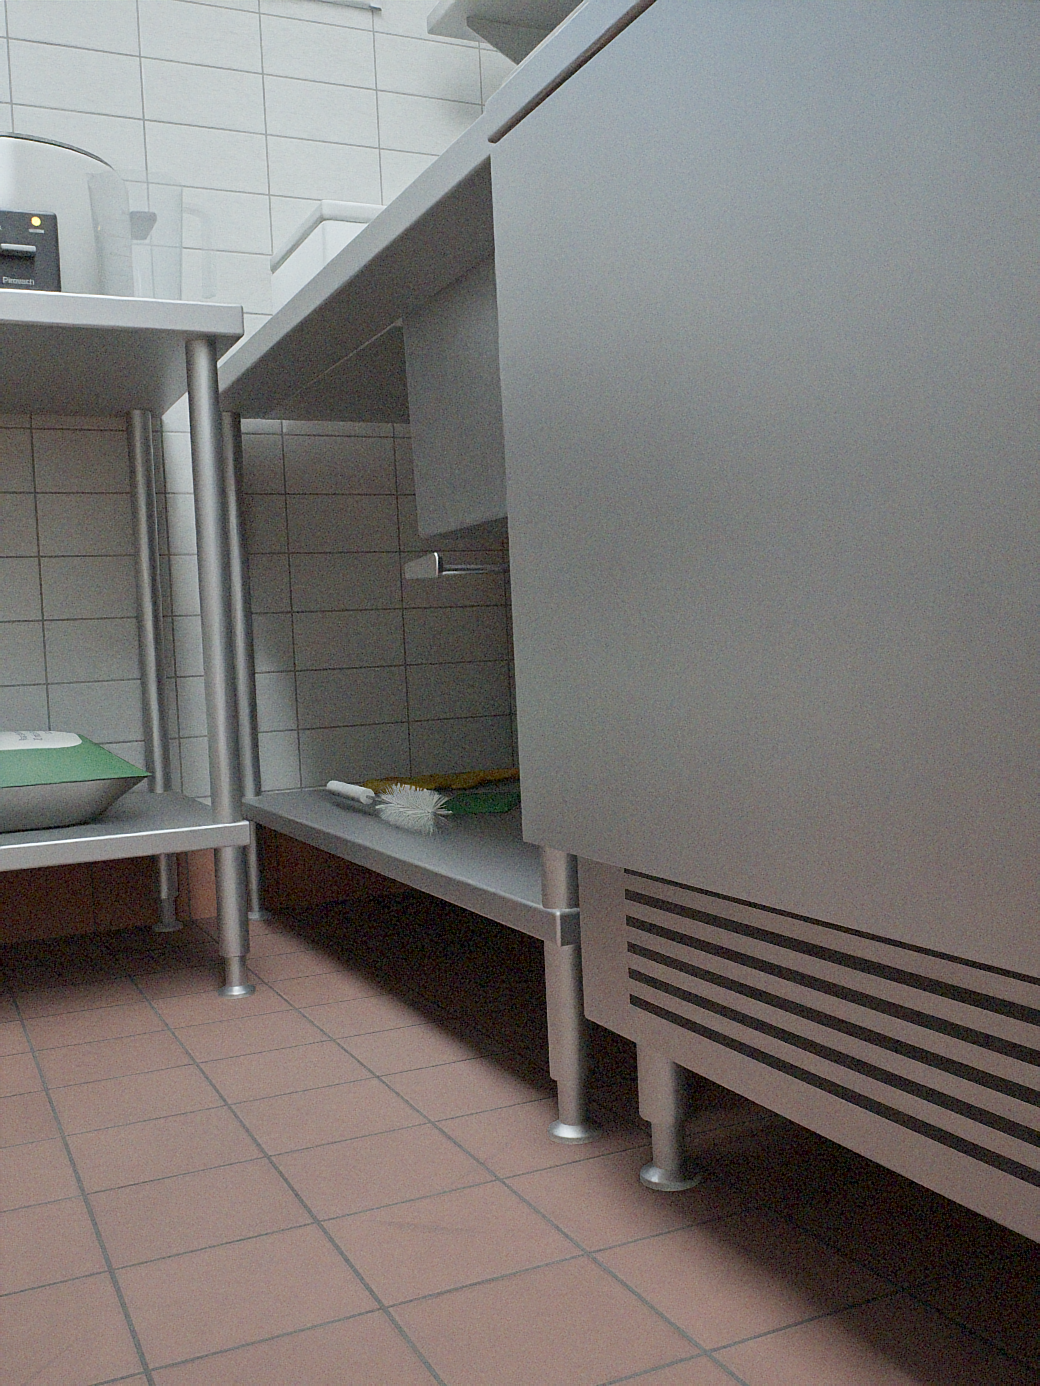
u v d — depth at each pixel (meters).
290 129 2.247
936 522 0.616
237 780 1.674
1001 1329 0.801
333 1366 0.795
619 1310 0.845
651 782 0.865
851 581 0.673
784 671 0.728
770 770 0.745
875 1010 0.749
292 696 2.262
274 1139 1.174
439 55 2.359
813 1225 0.953
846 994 0.771
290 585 2.258
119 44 2.127
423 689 2.363
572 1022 1.130
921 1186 1.011
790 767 0.728
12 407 2.008
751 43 0.722
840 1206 0.983
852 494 0.668
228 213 2.205
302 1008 1.606
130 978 1.801
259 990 1.703
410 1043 1.442
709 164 0.764
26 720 2.082
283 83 2.241
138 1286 0.909
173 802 1.944
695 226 0.781
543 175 0.952
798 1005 0.814
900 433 0.634
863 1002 0.758
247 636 2.145
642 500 0.854
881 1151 0.752
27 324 1.530
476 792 2.070
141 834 1.619
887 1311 0.828
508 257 1.013
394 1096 1.272
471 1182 1.059
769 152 0.713
